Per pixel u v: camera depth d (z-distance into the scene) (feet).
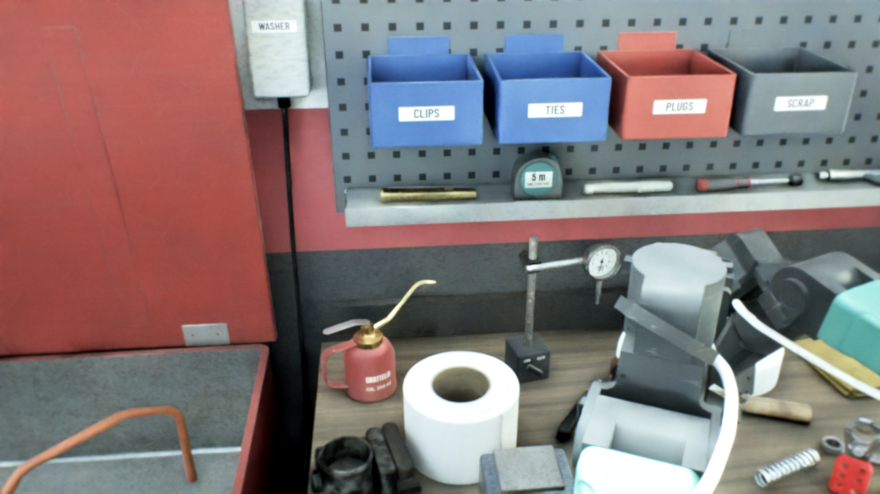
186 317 4.004
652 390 1.557
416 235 4.125
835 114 3.378
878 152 4.050
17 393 4.076
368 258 4.158
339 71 3.576
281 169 3.881
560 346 4.229
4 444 4.214
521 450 2.876
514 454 2.857
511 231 4.171
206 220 3.700
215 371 4.138
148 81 3.300
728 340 2.697
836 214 4.328
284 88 3.534
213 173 3.568
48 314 3.908
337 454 3.273
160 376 4.117
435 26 3.527
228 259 3.834
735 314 2.722
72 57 3.208
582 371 4.025
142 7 3.130
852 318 2.247
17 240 3.659
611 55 3.655
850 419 3.688
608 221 4.203
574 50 3.642
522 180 3.649
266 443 3.860
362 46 3.535
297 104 3.740
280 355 4.382
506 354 4.010
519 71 3.646
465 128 3.237
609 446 1.392
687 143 3.917
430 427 3.196
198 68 3.291
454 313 4.255
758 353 2.681
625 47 3.648
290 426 4.616
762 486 3.278
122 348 4.073
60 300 3.869
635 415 1.466
